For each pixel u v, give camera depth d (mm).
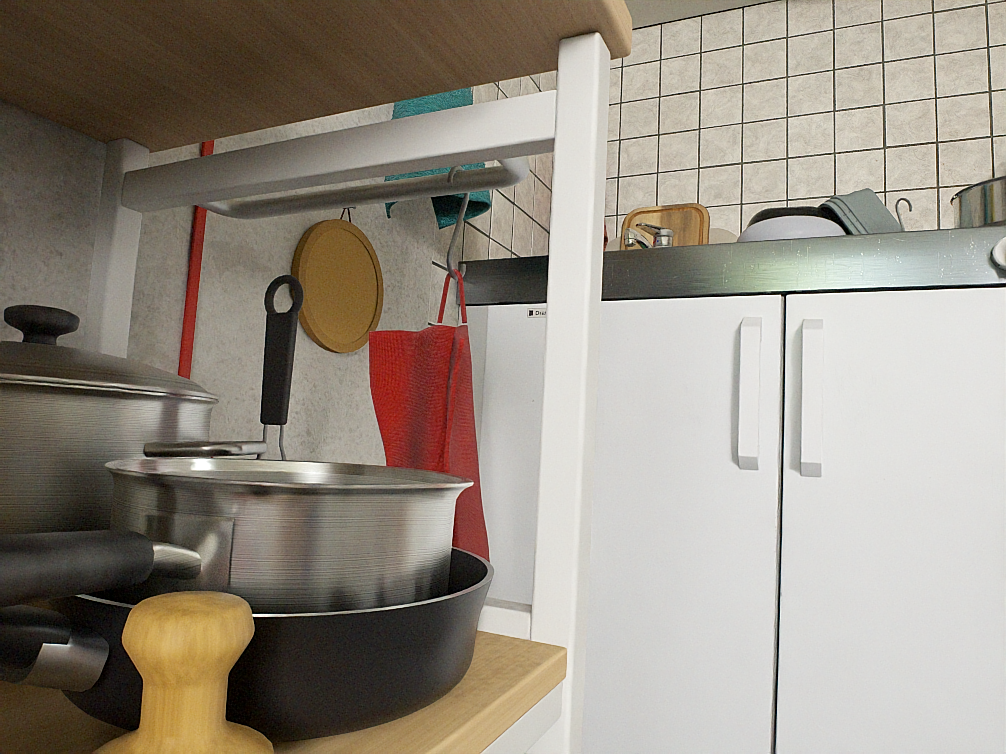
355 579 233
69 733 212
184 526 222
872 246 872
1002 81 1353
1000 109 1349
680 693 919
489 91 1250
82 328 557
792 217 959
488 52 398
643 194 1661
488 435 1087
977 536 792
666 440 965
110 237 535
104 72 441
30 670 187
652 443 973
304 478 359
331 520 230
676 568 939
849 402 868
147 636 153
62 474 316
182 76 442
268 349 548
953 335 826
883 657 821
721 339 947
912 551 820
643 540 963
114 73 441
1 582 146
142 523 228
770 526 893
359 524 235
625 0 1605
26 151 513
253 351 731
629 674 951
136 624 156
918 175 1404
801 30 1537
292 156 462
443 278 1104
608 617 973
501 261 1106
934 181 1389
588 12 355
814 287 898
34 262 520
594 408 365
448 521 273
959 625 790
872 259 871
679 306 977
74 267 550
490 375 1097
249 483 219
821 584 859
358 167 436
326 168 447
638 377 992
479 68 416
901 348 849
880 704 816
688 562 933
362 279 888
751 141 1561
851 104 1475
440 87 442
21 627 185
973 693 777
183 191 507
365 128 436
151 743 156
